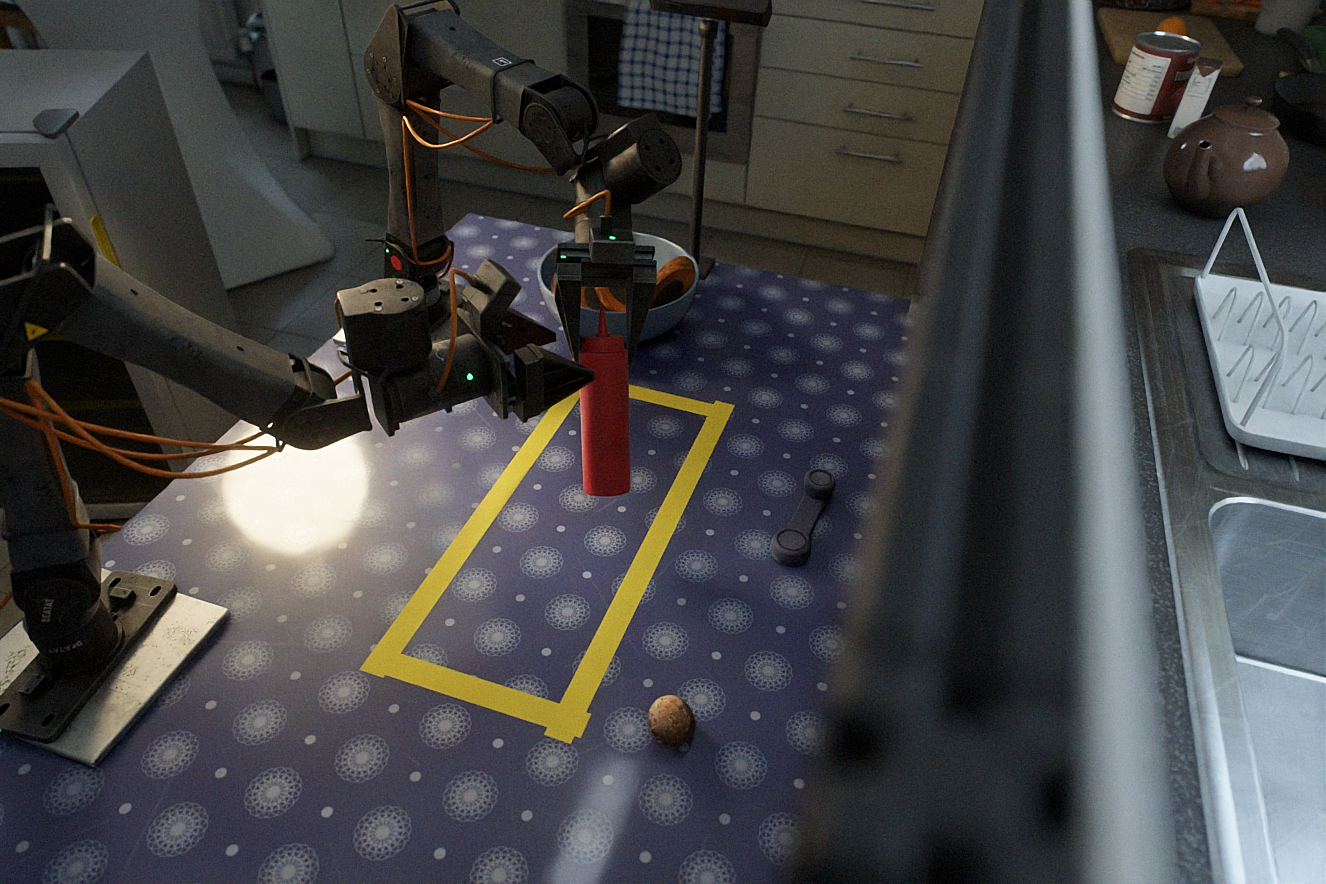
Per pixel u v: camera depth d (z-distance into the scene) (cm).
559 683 89.9
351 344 78.1
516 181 325.7
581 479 112.2
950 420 15.1
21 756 82.1
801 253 301.2
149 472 71.4
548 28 280.7
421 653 92.0
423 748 84.1
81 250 69.7
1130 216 126.3
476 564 101.2
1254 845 58.2
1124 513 13.6
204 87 260.2
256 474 110.9
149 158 177.6
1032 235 20.1
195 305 196.7
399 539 103.6
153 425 182.9
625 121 289.6
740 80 270.4
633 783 82.2
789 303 144.8
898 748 10.5
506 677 90.2
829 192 285.7
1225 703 66.3
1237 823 59.3
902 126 266.4
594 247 87.7
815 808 9.9
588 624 95.5
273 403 77.6
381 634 93.6
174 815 78.5
